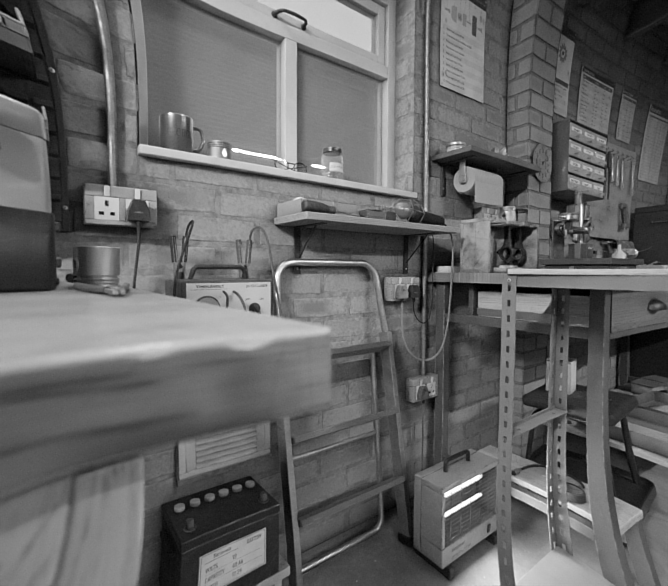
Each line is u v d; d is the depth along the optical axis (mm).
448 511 1250
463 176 1542
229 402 165
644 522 1521
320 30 1364
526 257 1597
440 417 1565
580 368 2482
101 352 137
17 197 475
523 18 1813
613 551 1134
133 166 932
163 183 975
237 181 1088
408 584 1144
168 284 924
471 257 1441
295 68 1295
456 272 1513
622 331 1184
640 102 2803
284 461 1071
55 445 130
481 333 1811
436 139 1580
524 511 1486
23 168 480
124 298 384
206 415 159
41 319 224
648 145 2946
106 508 188
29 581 177
